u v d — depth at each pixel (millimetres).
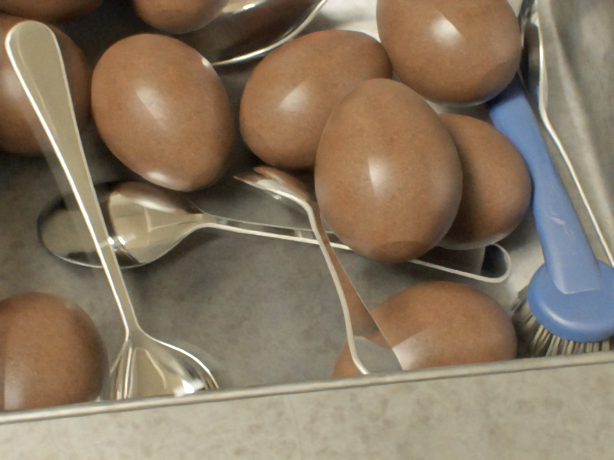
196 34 616
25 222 559
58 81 531
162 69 534
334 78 543
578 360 364
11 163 573
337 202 484
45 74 530
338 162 483
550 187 545
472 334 486
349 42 556
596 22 594
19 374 461
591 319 517
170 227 543
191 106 532
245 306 547
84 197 524
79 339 477
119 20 619
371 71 554
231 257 559
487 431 351
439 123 494
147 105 530
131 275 550
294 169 562
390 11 563
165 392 520
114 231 540
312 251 564
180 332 539
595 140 601
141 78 532
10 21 548
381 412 351
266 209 573
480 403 355
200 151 534
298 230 555
